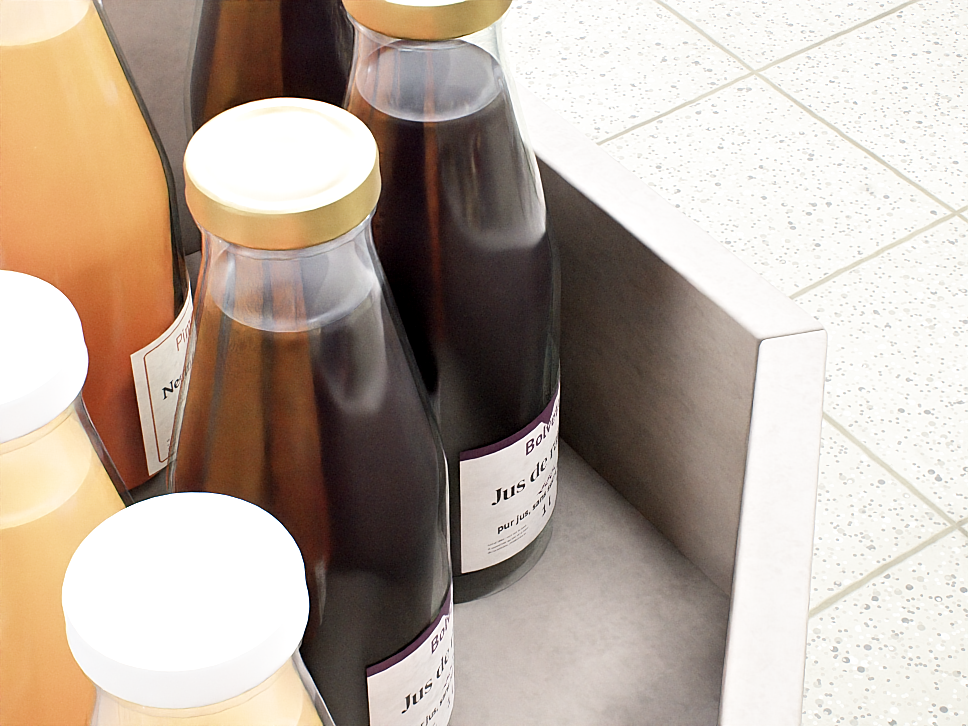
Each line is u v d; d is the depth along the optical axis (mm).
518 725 748
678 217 749
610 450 822
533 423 742
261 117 589
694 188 2147
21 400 507
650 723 749
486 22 640
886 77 2287
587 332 799
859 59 2311
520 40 2340
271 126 585
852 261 2063
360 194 567
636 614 785
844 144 2200
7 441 512
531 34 2348
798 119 2232
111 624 456
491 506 754
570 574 800
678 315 740
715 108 2247
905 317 2004
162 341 776
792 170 2169
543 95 2265
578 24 2362
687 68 2300
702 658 770
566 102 2255
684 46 2330
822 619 1734
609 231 756
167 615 457
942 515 1818
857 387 1934
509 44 2334
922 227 2101
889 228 2100
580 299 793
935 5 2387
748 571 627
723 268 728
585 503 826
